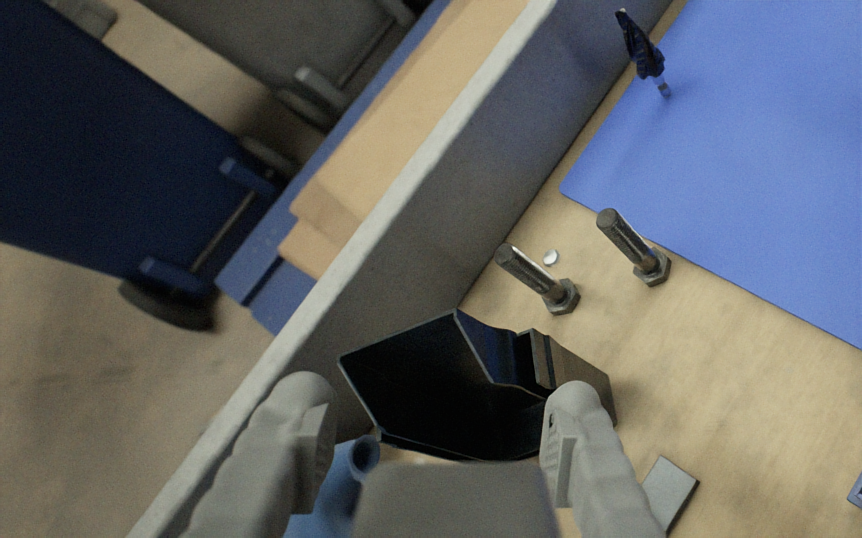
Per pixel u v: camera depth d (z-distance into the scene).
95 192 1.513
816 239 0.375
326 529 0.357
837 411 0.341
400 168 1.542
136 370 1.803
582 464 0.223
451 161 0.388
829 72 0.415
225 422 0.353
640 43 0.399
